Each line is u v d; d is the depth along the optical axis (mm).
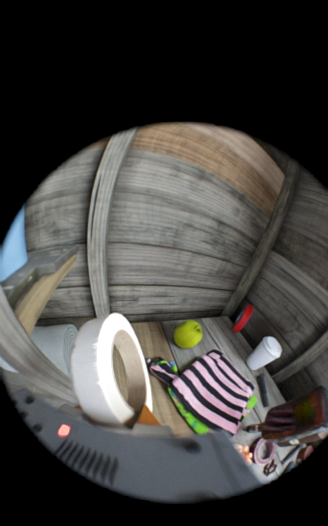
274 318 440
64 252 137
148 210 235
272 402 296
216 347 450
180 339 360
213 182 210
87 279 298
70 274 258
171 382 270
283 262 368
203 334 485
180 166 159
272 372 423
